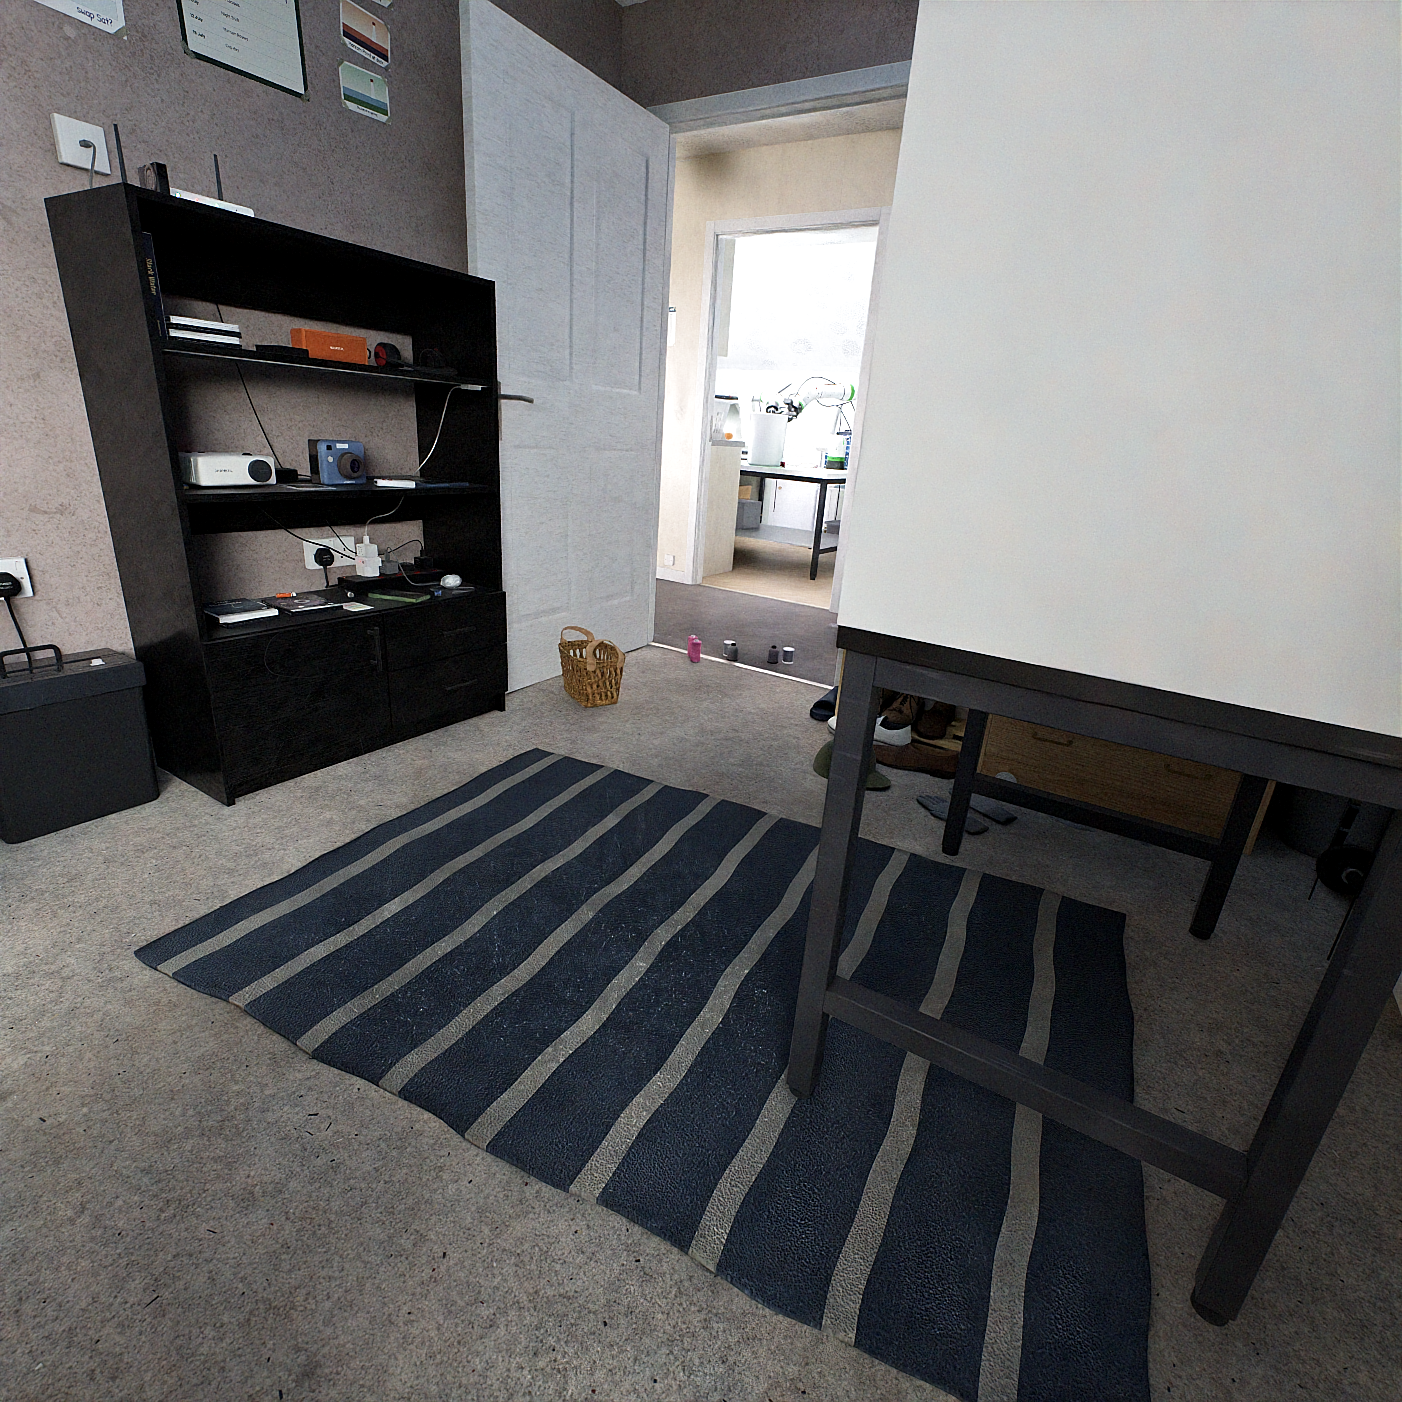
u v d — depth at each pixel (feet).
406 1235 2.977
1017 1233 3.138
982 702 2.725
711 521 16.656
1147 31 1.987
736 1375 2.614
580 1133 3.425
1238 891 5.873
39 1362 2.507
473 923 4.792
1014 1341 2.752
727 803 6.555
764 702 9.241
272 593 7.088
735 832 6.126
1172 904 5.630
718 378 24.747
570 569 9.286
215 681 5.605
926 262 2.404
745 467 17.695
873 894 5.425
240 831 5.653
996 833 6.484
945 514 2.573
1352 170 1.856
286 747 6.207
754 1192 3.224
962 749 5.788
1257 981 4.848
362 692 6.692
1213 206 2.008
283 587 7.162
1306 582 2.110
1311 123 1.872
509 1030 3.978
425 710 7.337
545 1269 2.895
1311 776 2.264
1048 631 2.498
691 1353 2.667
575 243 8.101
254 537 6.828
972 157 2.265
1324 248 1.918
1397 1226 3.317
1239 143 1.950
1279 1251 3.172
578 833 5.933
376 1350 2.607
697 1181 3.248
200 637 5.498
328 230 6.734
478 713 8.156
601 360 8.896
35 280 5.192
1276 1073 4.114
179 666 5.794
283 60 6.121
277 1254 2.877
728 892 5.319
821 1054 3.675
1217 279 2.043
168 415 4.999
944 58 2.238
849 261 19.222
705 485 15.384
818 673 10.553
